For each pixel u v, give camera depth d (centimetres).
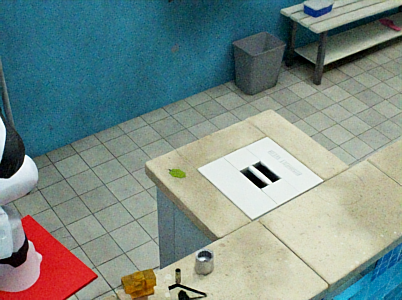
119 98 332.0
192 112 351.7
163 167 182.5
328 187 176.8
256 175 181.8
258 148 190.7
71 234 274.5
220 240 159.8
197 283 148.3
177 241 191.7
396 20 429.9
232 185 177.0
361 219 166.4
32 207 287.5
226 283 148.4
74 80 306.9
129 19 307.4
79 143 327.3
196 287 147.2
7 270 155.2
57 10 278.5
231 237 160.8
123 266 260.6
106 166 312.8
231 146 191.0
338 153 324.9
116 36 308.3
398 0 387.5
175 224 188.0
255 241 159.7
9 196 142.3
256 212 168.4
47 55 288.7
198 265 149.0
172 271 151.1
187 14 329.1
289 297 145.0
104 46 307.1
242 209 169.3
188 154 187.5
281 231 162.7
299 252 156.8
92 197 294.4
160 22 320.9
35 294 158.9
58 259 169.3
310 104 360.9
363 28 416.1
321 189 176.1
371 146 330.3
